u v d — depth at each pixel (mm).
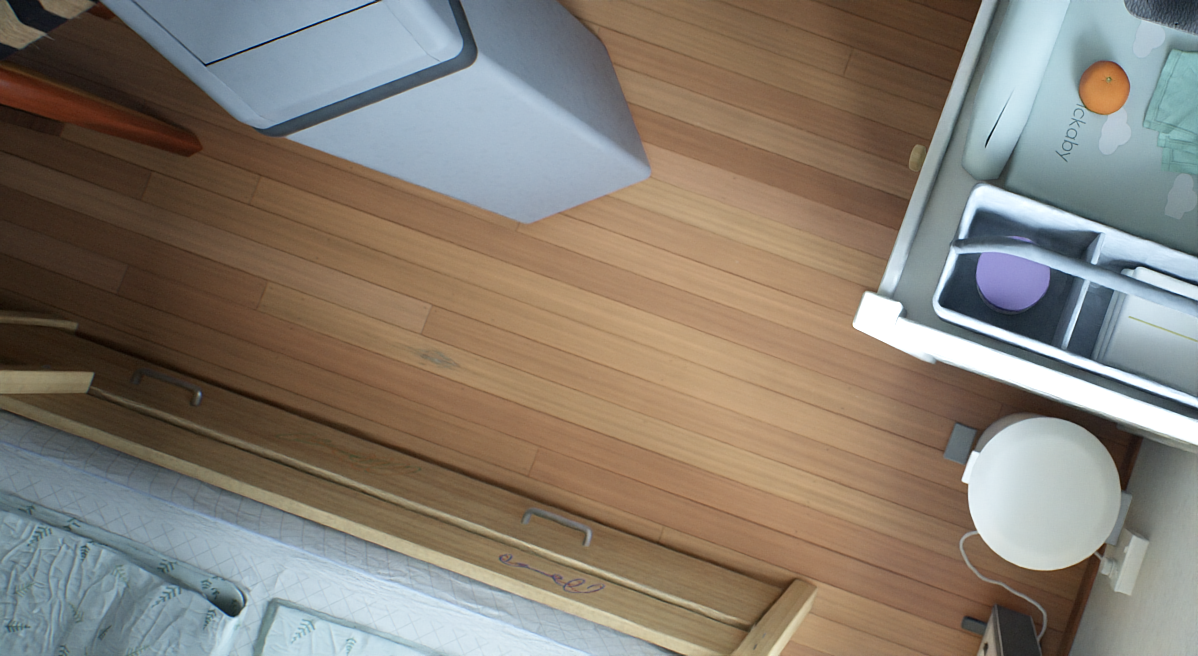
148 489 1126
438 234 1639
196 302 1633
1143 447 1534
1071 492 1187
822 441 1622
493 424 1623
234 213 1641
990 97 680
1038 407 1625
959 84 717
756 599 1443
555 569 1274
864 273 1636
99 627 1060
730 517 1615
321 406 1624
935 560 1612
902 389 1626
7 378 1197
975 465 1208
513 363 1628
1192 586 1029
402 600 1100
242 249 1638
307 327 1631
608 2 1660
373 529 1189
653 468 1619
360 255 1637
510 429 1622
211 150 1646
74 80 1652
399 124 1116
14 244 1638
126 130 1504
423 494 1383
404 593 1104
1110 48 712
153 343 1630
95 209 1641
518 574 1208
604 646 1132
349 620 1093
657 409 1624
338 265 1636
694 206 1642
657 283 1635
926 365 1628
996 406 1625
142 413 1340
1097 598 1478
